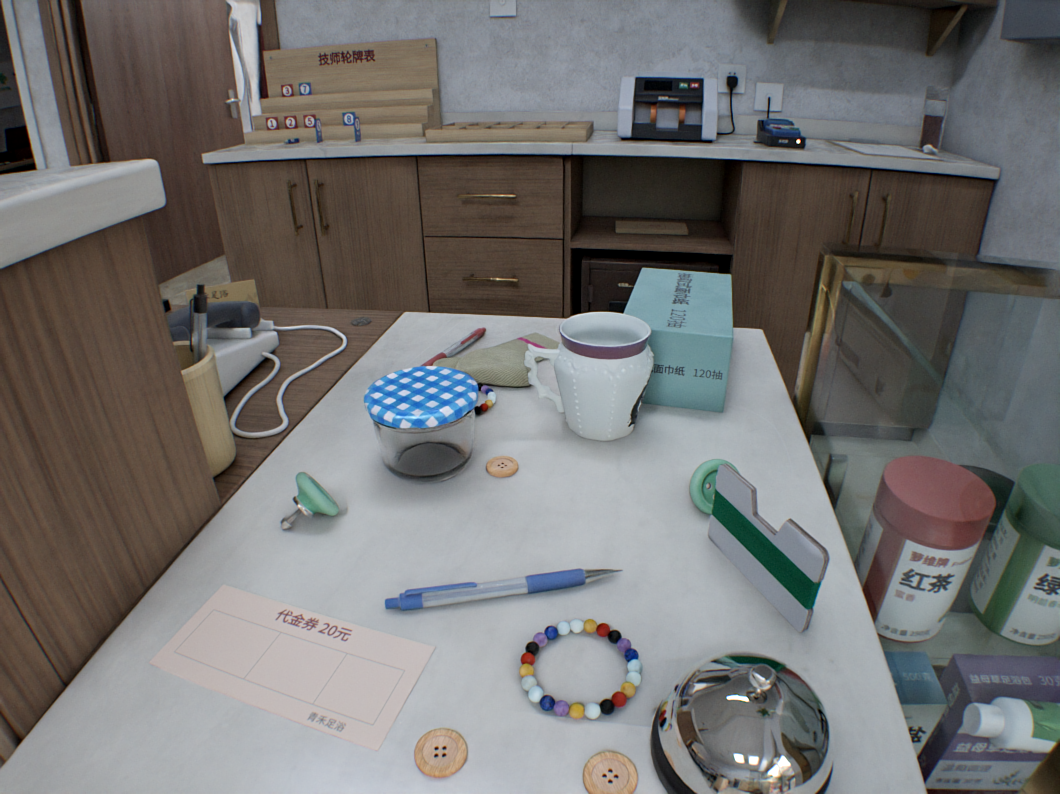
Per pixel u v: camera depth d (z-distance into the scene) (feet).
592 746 0.945
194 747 0.925
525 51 6.331
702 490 1.429
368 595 1.239
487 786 0.888
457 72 6.533
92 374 1.076
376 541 1.383
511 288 6.206
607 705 0.984
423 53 6.402
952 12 5.032
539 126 5.979
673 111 5.691
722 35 5.952
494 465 1.625
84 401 1.060
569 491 1.540
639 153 5.360
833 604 1.188
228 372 1.976
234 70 10.215
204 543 1.370
